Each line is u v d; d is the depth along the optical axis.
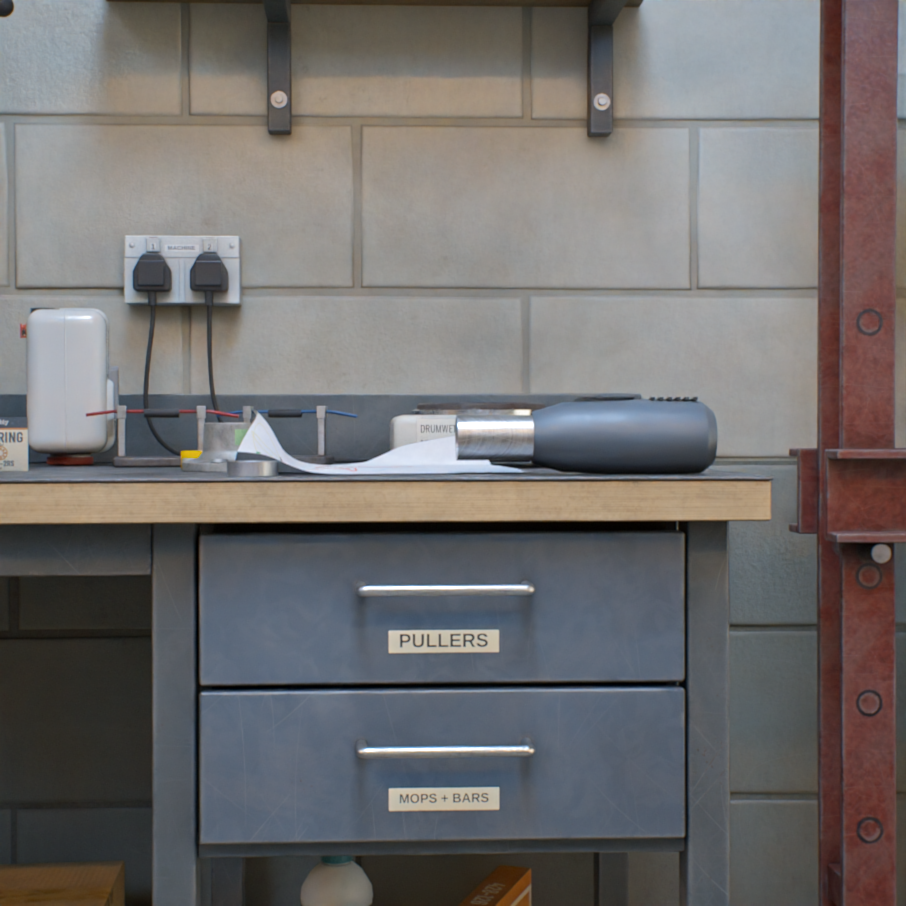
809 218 1.984
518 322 1.970
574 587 1.351
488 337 1.969
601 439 1.358
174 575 1.347
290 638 1.341
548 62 1.965
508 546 1.348
